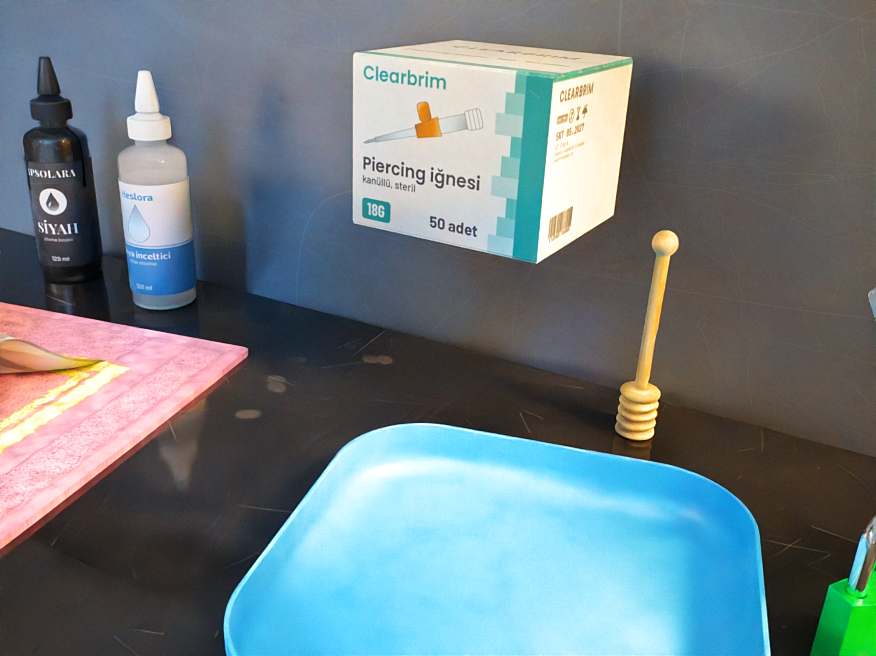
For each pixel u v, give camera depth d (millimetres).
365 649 308
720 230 476
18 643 306
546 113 357
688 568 357
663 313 508
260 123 602
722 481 421
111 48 644
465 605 331
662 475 386
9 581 335
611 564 357
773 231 463
